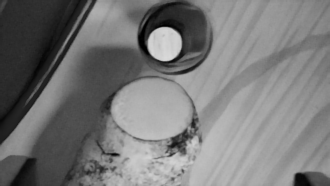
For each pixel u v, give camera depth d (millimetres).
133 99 296
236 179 345
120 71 342
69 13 340
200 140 294
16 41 281
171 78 338
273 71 329
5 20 251
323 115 330
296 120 333
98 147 287
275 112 333
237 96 335
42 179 364
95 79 345
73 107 351
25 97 329
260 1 322
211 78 335
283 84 330
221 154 343
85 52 343
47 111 354
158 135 279
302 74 327
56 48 332
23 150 362
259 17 324
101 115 296
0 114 326
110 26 338
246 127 338
